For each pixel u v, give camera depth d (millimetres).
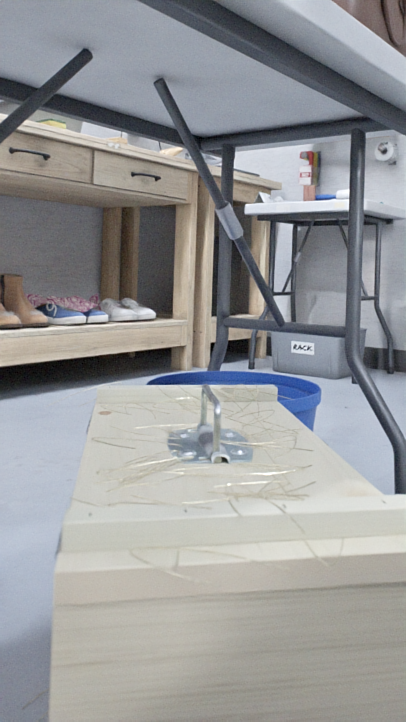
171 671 320
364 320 2999
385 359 2929
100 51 760
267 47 680
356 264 1027
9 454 1449
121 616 316
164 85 851
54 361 2845
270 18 646
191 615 322
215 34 625
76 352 2237
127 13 644
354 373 1028
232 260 3088
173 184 2612
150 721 318
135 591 316
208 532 343
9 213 2652
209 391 543
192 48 740
